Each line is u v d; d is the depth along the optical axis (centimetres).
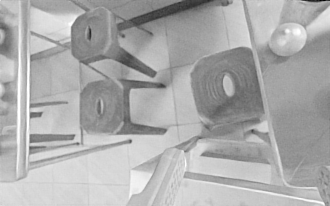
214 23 112.8
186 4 115.3
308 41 30.9
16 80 60.6
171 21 124.1
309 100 30.1
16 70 61.1
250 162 76.3
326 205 7.4
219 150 90.9
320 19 30.6
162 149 118.1
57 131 155.1
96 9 90.4
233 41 107.5
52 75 164.0
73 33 95.1
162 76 122.8
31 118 169.3
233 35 107.8
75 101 150.4
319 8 30.8
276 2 33.3
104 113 82.9
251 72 61.4
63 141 151.4
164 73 122.5
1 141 60.5
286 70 31.7
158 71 124.3
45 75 167.4
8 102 61.1
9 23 65.0
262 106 59.0
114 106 81.0
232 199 32.1
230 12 109.7
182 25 120.7
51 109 160.6
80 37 93.0
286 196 29.3
